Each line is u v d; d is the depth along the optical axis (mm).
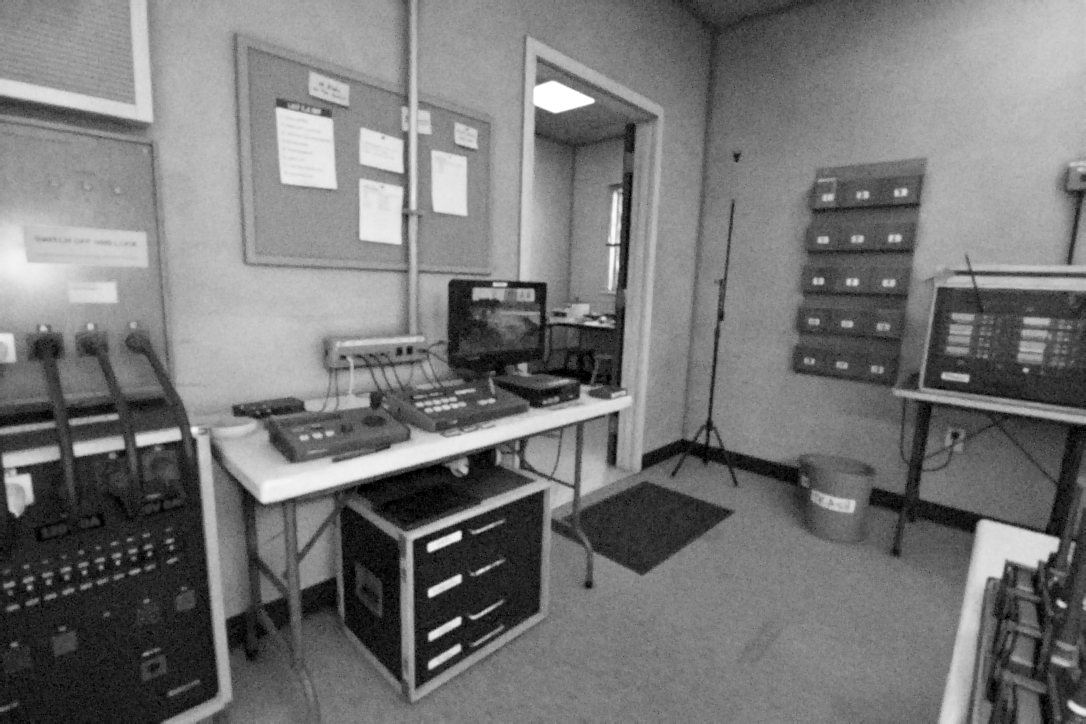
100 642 1000
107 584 998
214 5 1267
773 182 2915
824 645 1615
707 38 3026
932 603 1849
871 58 2526
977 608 624
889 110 2497
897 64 2455
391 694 1367
